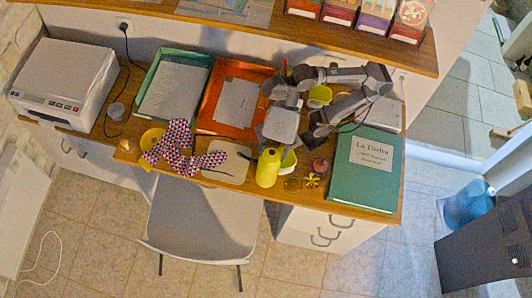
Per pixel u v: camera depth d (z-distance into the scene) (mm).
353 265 1846
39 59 1549
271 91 1033
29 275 1788
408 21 1007
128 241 1921
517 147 1726
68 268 1828
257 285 1809
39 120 1557
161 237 1477
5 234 1515
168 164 1337
